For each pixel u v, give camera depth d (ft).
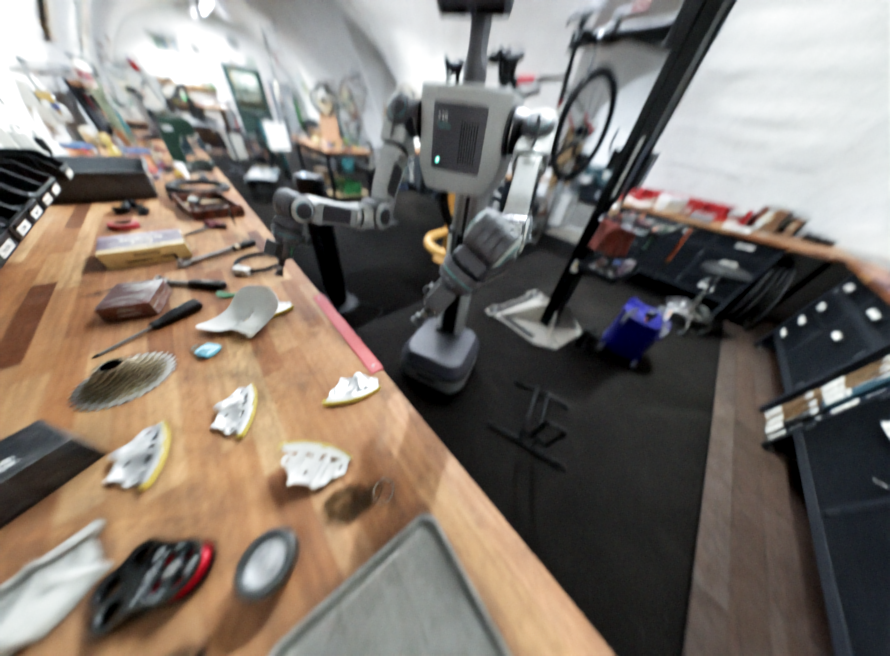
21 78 4.655
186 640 0.809
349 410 1.497
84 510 1.020
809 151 6.800
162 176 4.805
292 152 25.598
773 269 7.053
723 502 3.815
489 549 1.073
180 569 0.856
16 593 0.804
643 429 4.648
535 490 3.627
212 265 2.563
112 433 1.252
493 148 2.256
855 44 5.421
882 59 5.344
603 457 4.135
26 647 0.766
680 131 8.381
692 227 7.884
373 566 0.956
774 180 7.549
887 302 4.478
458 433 4.166
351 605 0.905
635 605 2.823
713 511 3.699
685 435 4.652
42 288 2.007
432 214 14.084
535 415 4.611
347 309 6.322
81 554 0.902
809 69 6.001
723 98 7.287
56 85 6.336
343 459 1.247
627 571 3.044
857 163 6.406
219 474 1.170
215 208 3.450
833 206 7.039
